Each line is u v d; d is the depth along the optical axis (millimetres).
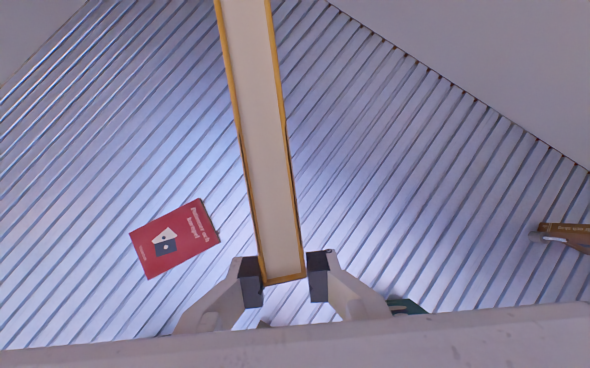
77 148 581
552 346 56
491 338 59
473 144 590
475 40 497
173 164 577
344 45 631
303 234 553
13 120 590
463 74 577
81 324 520
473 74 561
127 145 583
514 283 540
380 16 587
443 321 65
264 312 527
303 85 611
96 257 542
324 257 108
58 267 538
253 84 94
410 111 602
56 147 581
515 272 549
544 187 583
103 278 543
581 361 53
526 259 549
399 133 606
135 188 567
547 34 417
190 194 570
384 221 559
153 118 594
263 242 106
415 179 575
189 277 537
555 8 383
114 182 569
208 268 552
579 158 570
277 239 107
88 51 627
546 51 438
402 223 559
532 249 552
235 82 93
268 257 108
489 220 567
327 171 577
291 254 109
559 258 557
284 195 104
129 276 536
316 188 570
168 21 645
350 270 542
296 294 533
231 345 62
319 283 101
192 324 78
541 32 419
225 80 611
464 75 578
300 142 587
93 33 629
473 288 538
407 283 539
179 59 619
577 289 539
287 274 110
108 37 627
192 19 638
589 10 362
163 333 519
